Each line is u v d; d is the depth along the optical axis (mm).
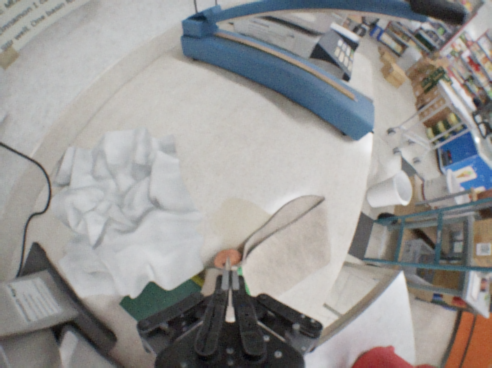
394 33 2497
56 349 72
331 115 258
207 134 253
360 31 1133
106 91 247
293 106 289
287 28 292
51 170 201
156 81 286
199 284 164
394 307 206
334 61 300
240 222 216
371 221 1135
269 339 67
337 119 256
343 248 213
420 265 520
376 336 185
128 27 203
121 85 273
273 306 97
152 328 67
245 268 172
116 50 217
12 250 132
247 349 55
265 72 258
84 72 187
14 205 134
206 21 231
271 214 222
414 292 764
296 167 248
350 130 256
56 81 147
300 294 188
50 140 178
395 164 1380
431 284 639
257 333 66
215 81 294
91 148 228
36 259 134
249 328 72
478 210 380
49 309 89
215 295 110
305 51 321
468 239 372
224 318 94
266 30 319
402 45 2683
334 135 278
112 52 213
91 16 130
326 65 307
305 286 193
